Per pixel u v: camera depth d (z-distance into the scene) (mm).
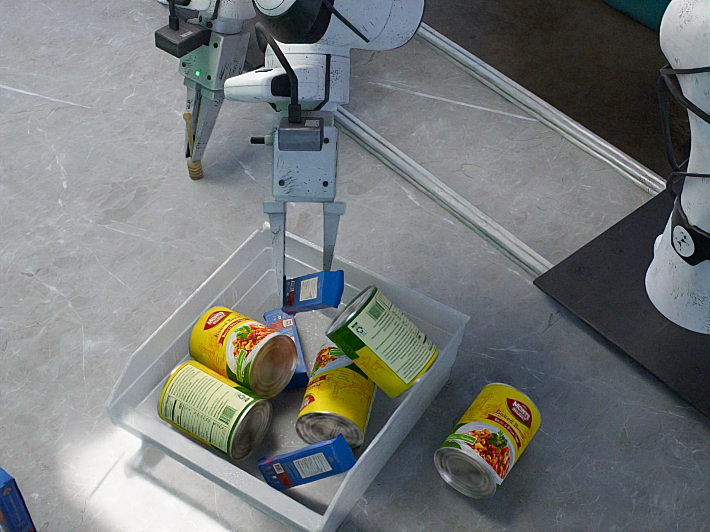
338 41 1087
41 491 1243
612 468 1250
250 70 1746
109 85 1728
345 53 1177
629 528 1200
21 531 1178
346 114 1639
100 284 1450
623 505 1219
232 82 1149
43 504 1232
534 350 1365
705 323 1335
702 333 1344
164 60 1768
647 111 2841
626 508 1216
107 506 1229
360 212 1531
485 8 3154
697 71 1158
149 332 1395
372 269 1459
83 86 1727
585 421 1294
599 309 1372
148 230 1515
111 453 1276
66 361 1366
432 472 1251
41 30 1828
